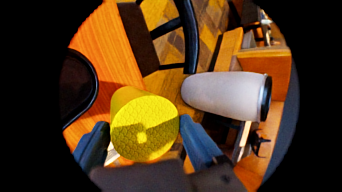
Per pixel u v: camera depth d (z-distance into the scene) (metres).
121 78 0.278
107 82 0.257
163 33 0.548
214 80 1.068
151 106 0.109
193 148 0.095
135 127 0.103
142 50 0.573
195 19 0.427
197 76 1.278
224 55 1.665
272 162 2.069
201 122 1.883
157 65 0.651
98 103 0.248
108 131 0.111
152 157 0.120
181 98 1.478
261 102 0.764
